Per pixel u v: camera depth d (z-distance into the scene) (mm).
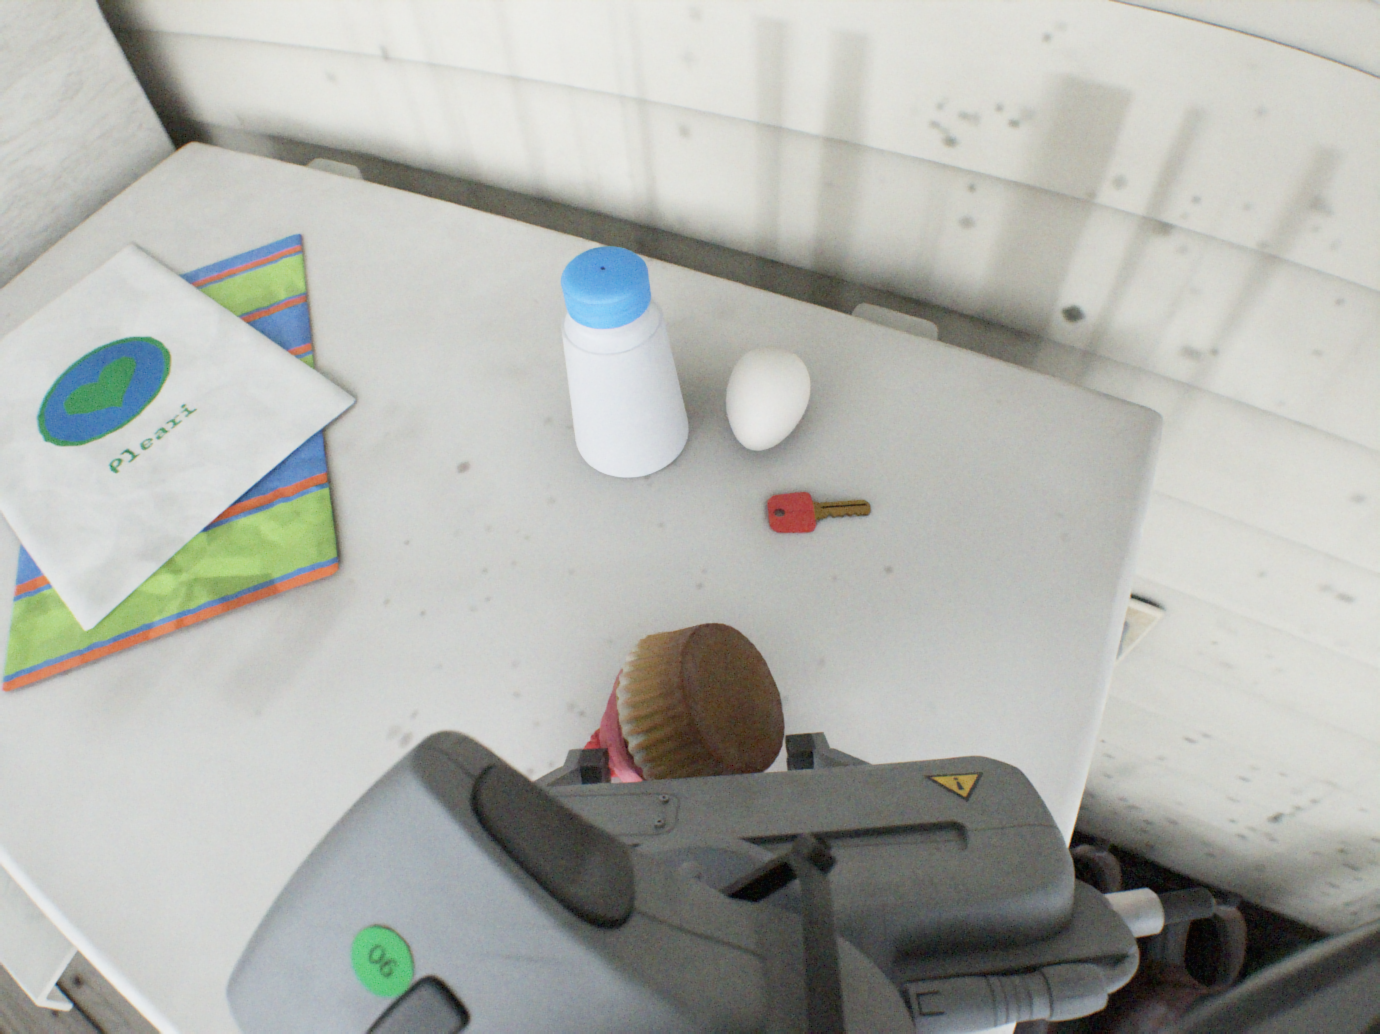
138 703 345
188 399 457
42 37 570
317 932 115
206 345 484
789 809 215
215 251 550
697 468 402
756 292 477
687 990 106
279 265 528
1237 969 779
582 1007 105
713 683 269
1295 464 466
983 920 168
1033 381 420
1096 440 394
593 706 332
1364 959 58
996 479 385
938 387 422
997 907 167
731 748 261
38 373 487
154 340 493
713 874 176
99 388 471
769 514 379
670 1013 103
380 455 422
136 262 549
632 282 323
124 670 356
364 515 399
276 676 350
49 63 586
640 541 378
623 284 322
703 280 486
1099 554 356
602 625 354
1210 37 324
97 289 536
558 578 369
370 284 509
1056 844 185
